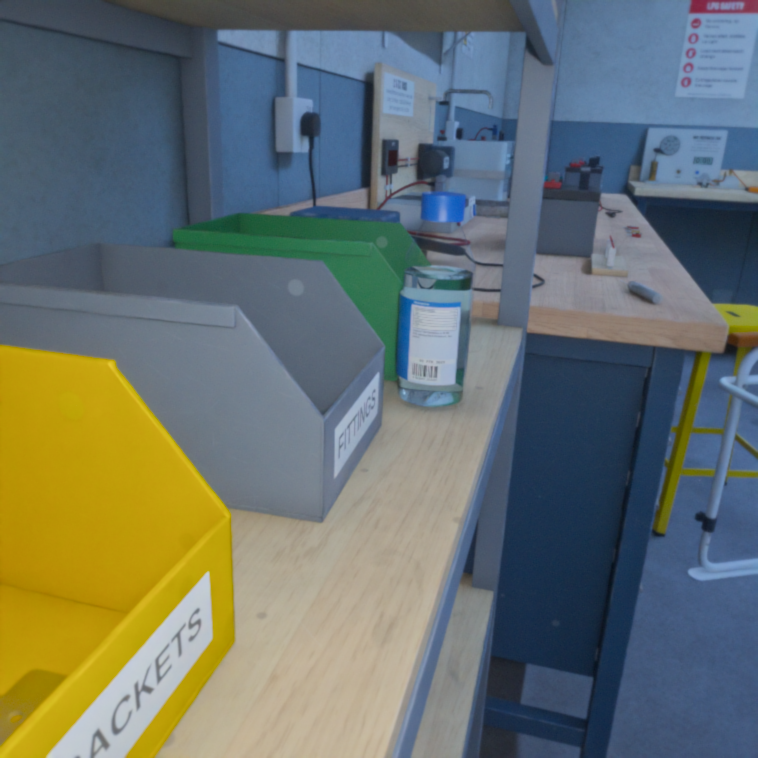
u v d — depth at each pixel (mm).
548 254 1374
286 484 399
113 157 753
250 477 403
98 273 545
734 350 4034
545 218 1355
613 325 929
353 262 608
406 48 1866
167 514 291
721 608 1776
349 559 370
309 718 269
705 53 3827
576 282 1115
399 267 751
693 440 2780
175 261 532
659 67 3910
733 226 4065
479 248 1412
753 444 2766
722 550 2031
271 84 1103
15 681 275
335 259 611
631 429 1039
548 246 1370
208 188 886
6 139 610
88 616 313
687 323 904
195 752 252
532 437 1084
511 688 1490
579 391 1041
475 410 577
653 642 1645
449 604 391
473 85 3013
